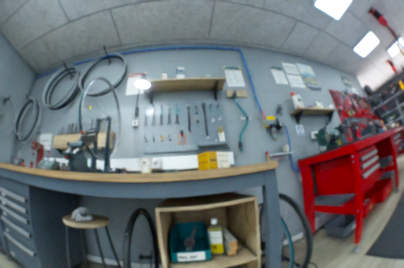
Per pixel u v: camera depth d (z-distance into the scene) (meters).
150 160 0.707
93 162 0.878
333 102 1.804
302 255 0.795
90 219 0.626
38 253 0.352
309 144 1.500
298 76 1.863
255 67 1.803
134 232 1.071
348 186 0.770
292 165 1.368
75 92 1.476
